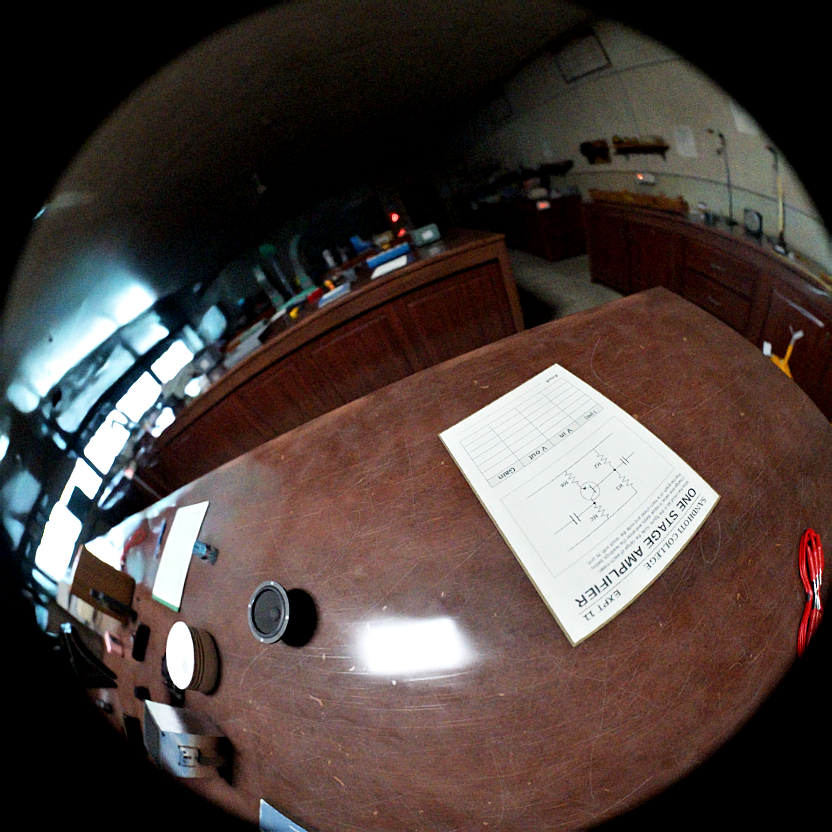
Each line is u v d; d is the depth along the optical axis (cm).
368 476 36.8
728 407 20.1
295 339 138.4
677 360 28.6
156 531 51.2
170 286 402.4
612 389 30.8
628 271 163.2
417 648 19.1
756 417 16.6
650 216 107.4
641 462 22.7
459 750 10.3
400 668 17.9
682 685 6.6
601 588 16.9
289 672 19.0
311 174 374.3
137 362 499.9
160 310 453.9
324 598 25.6
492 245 121.0
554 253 287.6
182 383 186.9
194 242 305.4
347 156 365.2
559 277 257.4
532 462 28.7
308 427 51.8
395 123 275.2
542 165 241.2
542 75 109.9
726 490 15.4
